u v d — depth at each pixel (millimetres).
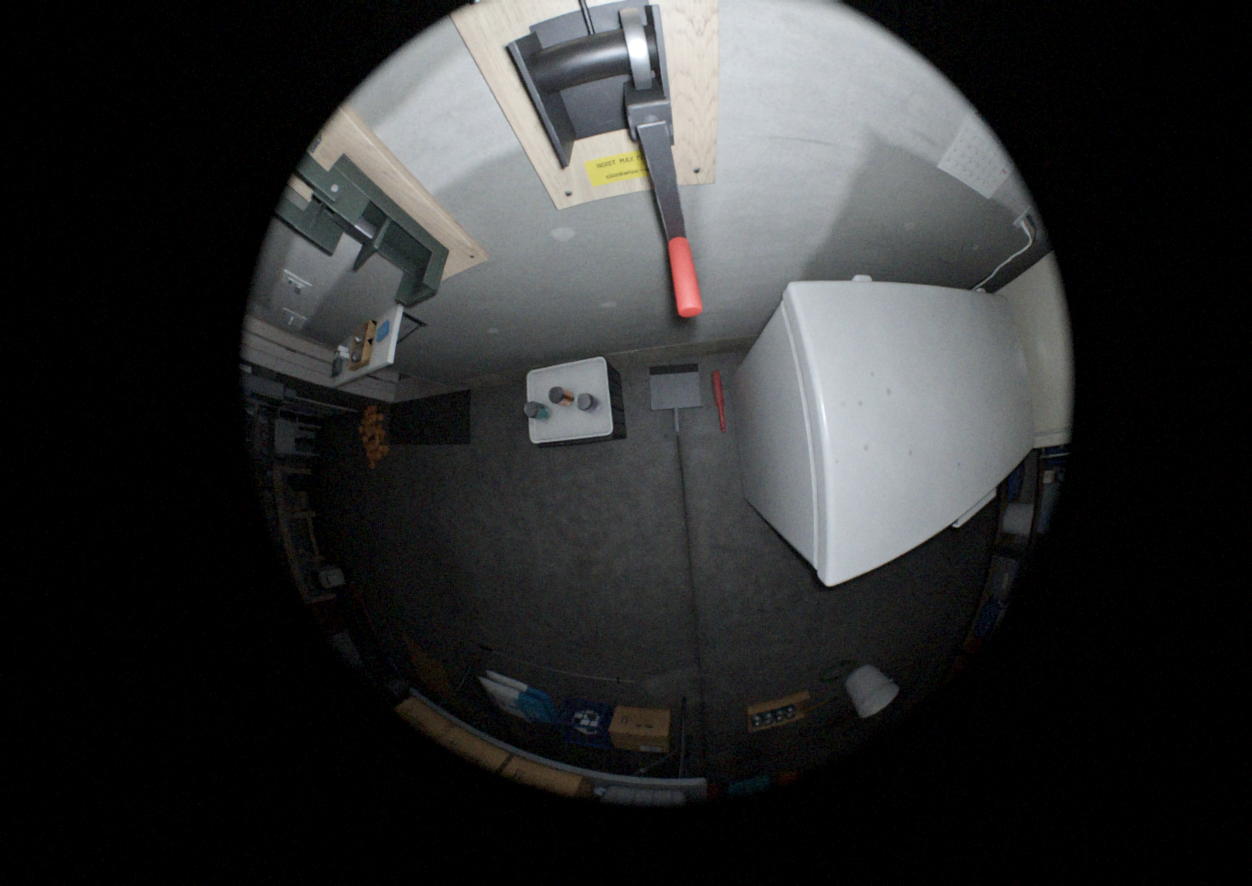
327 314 376
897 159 235
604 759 677
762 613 1013
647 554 1157
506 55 105
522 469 1309
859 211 394
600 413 1033
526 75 106
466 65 99
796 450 515
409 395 1505
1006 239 242
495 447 1351
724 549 1124
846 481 371
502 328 787
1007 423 301
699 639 1015
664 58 113
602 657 1027
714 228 486
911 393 381
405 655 990
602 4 70
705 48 134
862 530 346
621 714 817
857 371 405
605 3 70
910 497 340
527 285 596
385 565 1252
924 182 254
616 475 1255
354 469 1488
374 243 213
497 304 647
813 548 411
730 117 244
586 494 1249
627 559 1161
